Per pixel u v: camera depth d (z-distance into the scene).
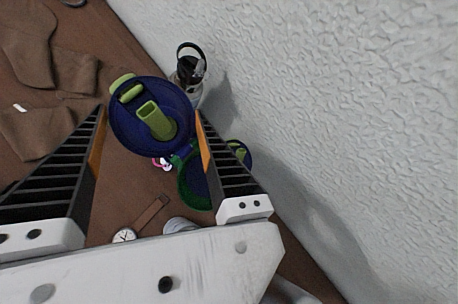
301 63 0.220
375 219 0.286
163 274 0.084
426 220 0.231
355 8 0.160
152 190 0.417
